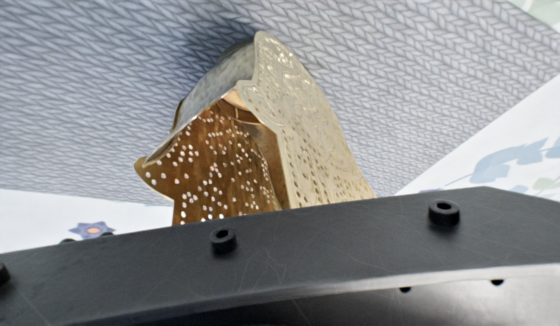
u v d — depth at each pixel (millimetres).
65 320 50
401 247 53
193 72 206
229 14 183
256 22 188
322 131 170
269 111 127
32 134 225
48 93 204
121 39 185
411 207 62
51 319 51
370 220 60
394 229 57
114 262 60
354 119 260
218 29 188
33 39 180
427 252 51
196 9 178
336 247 55
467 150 324
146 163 141
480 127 293
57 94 205
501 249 51
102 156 249
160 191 141
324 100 208
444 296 61
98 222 318
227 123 213
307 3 185
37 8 169
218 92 147
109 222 321
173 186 148
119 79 203
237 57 157
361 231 58
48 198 281
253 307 61
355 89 237
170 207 319
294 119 145
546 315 63
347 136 275
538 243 51
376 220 60
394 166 319
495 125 301
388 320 63
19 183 257
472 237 53
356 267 50
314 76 222
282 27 193
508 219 56
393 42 213
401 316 63
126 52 191
